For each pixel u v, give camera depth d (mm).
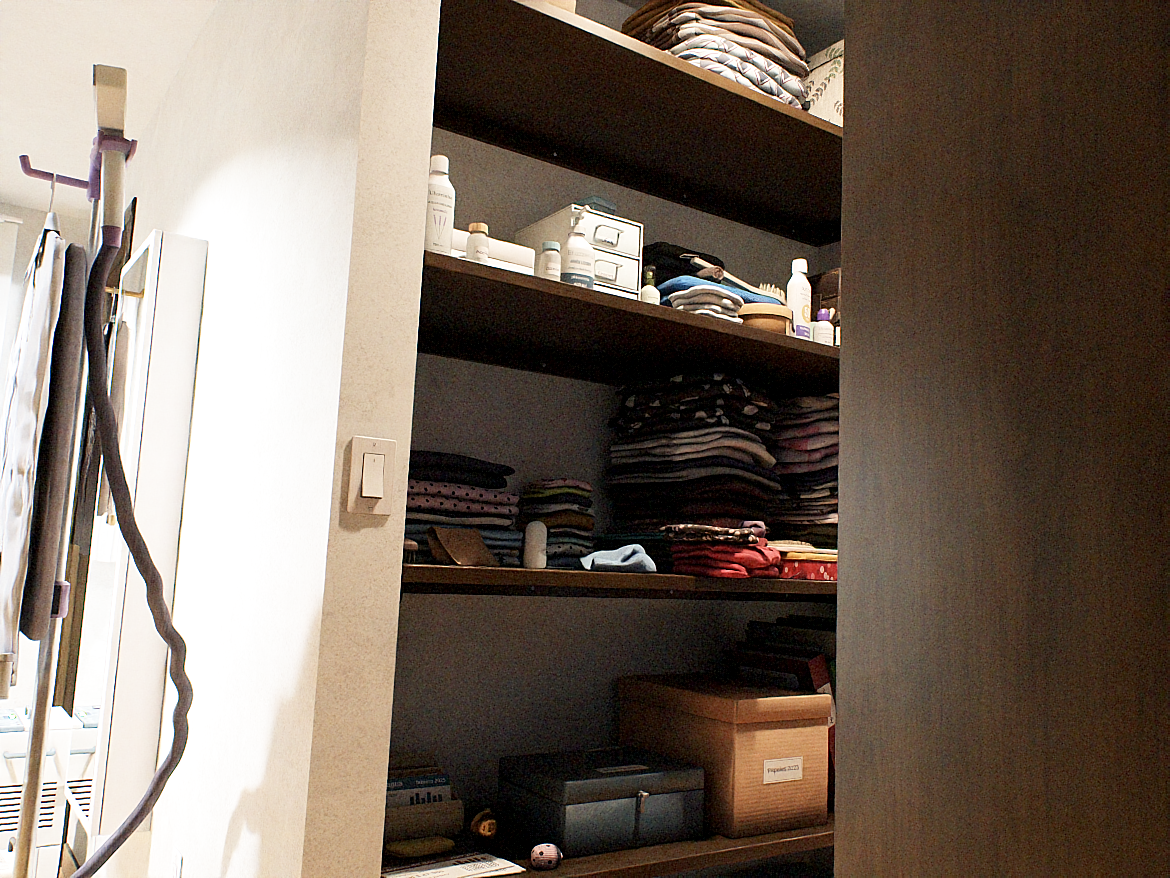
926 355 741
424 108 1572
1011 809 646
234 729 1702
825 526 2318
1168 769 570
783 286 2692
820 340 2116
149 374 2206
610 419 2245
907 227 769
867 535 768
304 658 1450
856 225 813
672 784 1847
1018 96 700
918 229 760
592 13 2388
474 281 1629
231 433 1940
